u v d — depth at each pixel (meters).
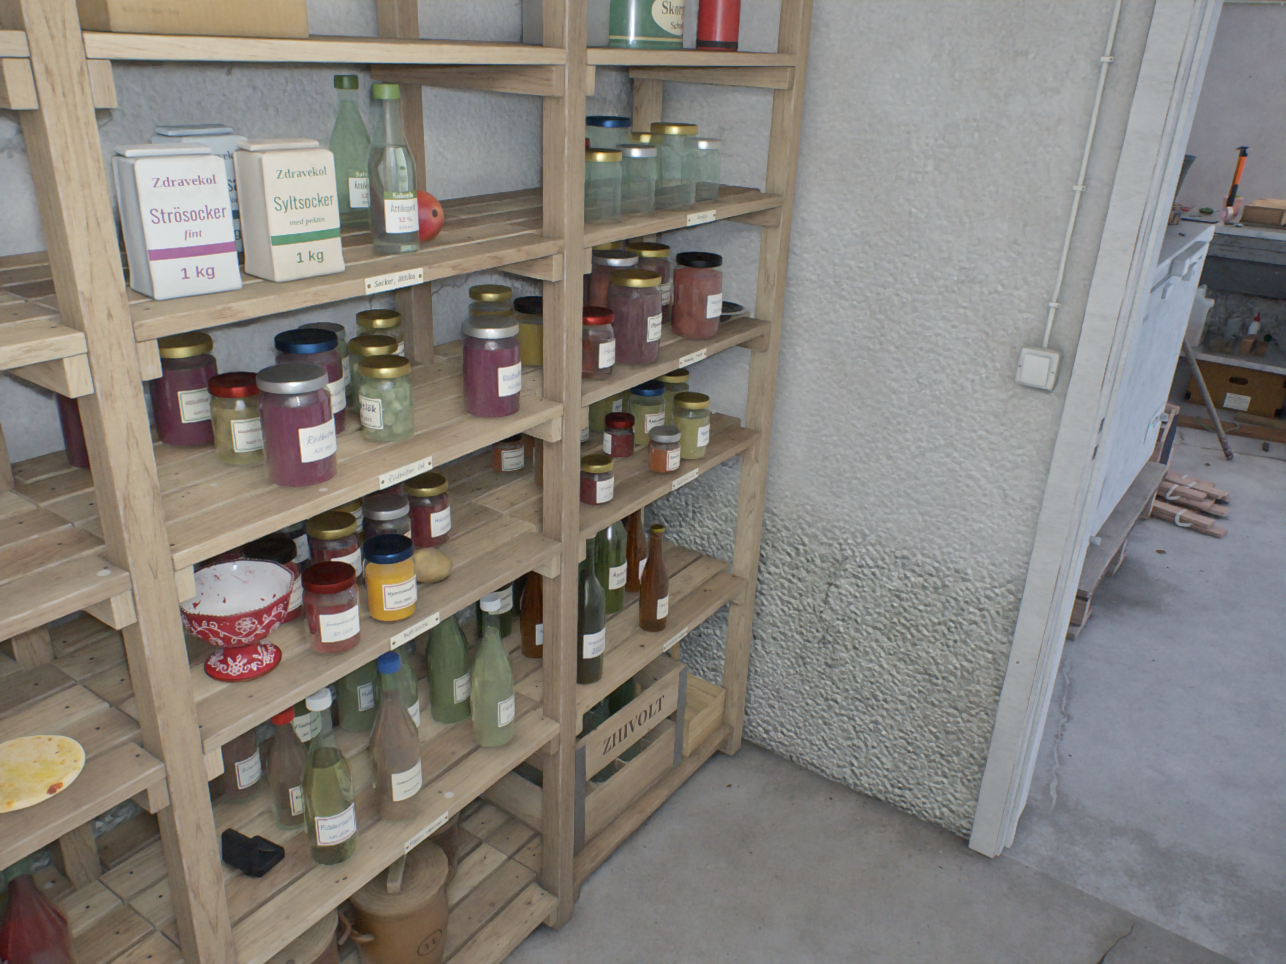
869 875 2.175
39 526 1.118
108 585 1.019
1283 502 4.121
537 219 1.597
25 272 1.129
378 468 1.302
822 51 1.921
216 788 1.615
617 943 1.985
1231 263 5.476
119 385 0.974
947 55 1.796
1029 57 1.723
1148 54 1.607
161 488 1.219
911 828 2.311
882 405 2.073
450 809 1.597
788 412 2.205
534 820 2.111
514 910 1.934
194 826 1.189
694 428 1.971
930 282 1.938
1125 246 1.708
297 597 1.394
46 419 1.308
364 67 1.564
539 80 1.373
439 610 1.449
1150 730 2.689
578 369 1.569
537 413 1.515
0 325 0.945
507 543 1.660
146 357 0.992
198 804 1.186
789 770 2.476
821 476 2.207
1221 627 3.194
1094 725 2.697
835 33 1.897
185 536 1.110
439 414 1.492
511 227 1.523
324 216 1.158
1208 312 5.135
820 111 1.959
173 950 1.336
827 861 2.207
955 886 2.159
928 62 1.818
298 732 1.647
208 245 1.061
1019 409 1.915
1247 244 5.400
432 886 1.729
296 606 1.396
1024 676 2.056
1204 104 5.656
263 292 1.098
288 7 1.057
